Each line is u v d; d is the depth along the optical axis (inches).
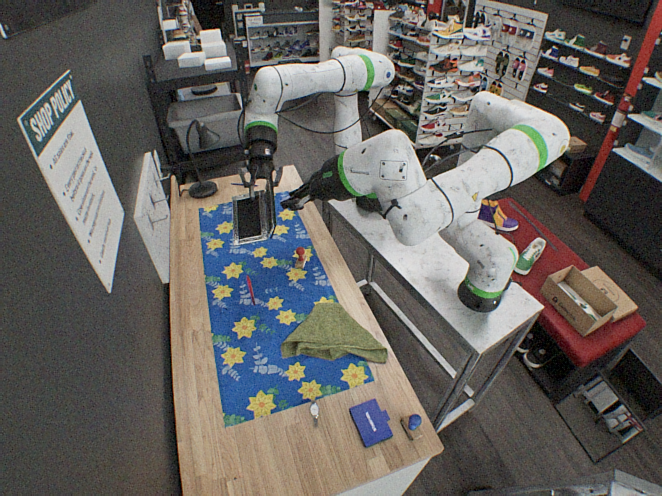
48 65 19.80
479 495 52.63
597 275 73.69
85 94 26.64
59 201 19.44
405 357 79.74
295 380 37.88
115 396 21.55
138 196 39.45
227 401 35.73
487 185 28.57
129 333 27.50
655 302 91.60
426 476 60.39
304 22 241.88
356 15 178.76
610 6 97.98
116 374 22.76
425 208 26.37
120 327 25.85
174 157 66.16
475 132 37.04
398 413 35.29
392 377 38.40
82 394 17.35
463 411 64.61
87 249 22.48
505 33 148.59
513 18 142.08
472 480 59.50
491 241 41.49
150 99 58.53
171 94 85.29
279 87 37.79
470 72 131.65
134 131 43.20
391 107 167.69
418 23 131.57
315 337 40.58
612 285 71.36
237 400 35.87
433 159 147.33
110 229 27.94
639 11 89.62
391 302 84.87
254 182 40.37
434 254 54.06
